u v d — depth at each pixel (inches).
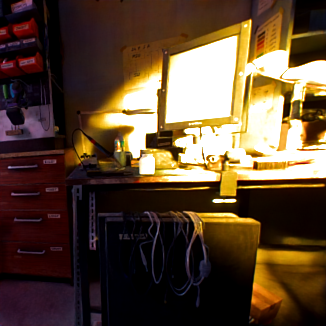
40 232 60.71
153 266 32.36
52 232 59.81
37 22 50.10
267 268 63.77
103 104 68.10
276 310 45.52
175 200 68.78
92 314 52.02
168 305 33.38
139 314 34.86
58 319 51.36
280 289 55.16
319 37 45.12
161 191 69.24
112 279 34.75
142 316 34.81
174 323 33.74
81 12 64.37
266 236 64.70
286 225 62.88
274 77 44.59
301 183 31.24
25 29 44.97
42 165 56.54
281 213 62.58
